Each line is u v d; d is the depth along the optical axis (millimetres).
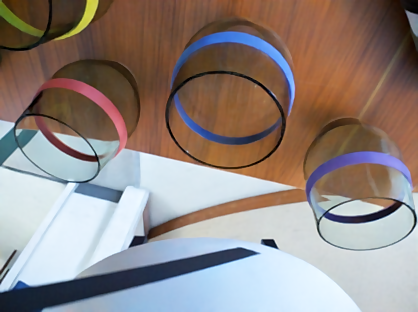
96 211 1768
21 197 2237
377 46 210
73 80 198
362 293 1067
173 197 1842
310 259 1253
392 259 1119
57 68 277
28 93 307
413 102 235
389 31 201
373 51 213
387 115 248
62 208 1746
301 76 239
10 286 1369
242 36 154
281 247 1360
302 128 275
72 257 1538
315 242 1302
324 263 1213
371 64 221
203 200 1806
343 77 233
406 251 1123
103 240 1545
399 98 235
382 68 221
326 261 1216
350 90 239
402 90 230
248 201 1676
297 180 325
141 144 331
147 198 1842
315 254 1260
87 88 198
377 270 1109
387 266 1106
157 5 220
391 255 1132
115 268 52
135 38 242
